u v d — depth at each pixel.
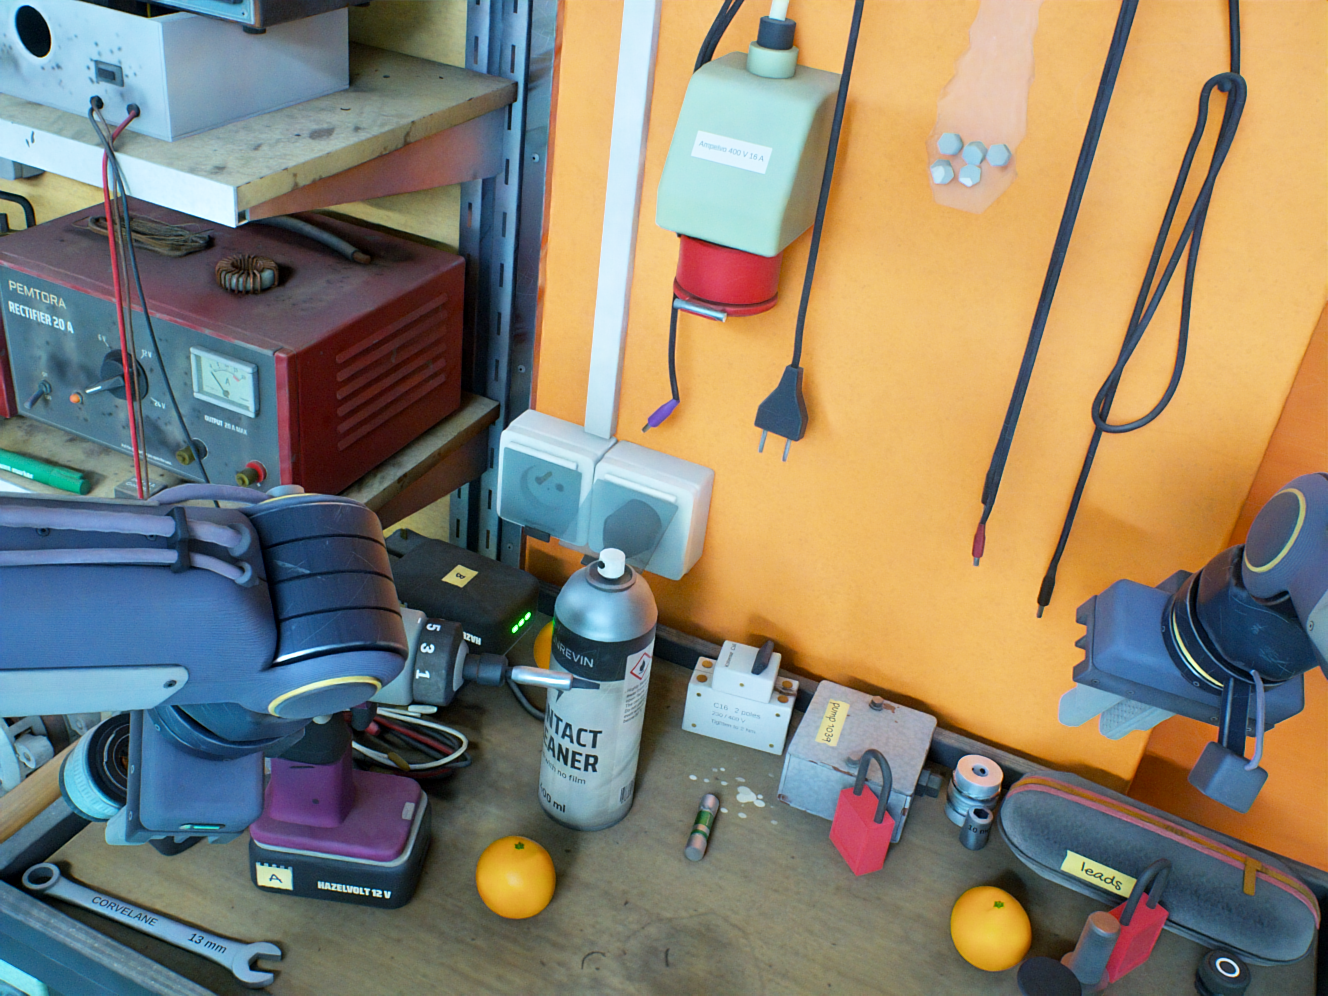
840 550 1.025
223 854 0.859
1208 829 0.951
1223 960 0.836
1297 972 0.874
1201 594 0.666
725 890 0.880
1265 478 1.084
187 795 0.559
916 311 0.913
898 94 0.853
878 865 0.907
